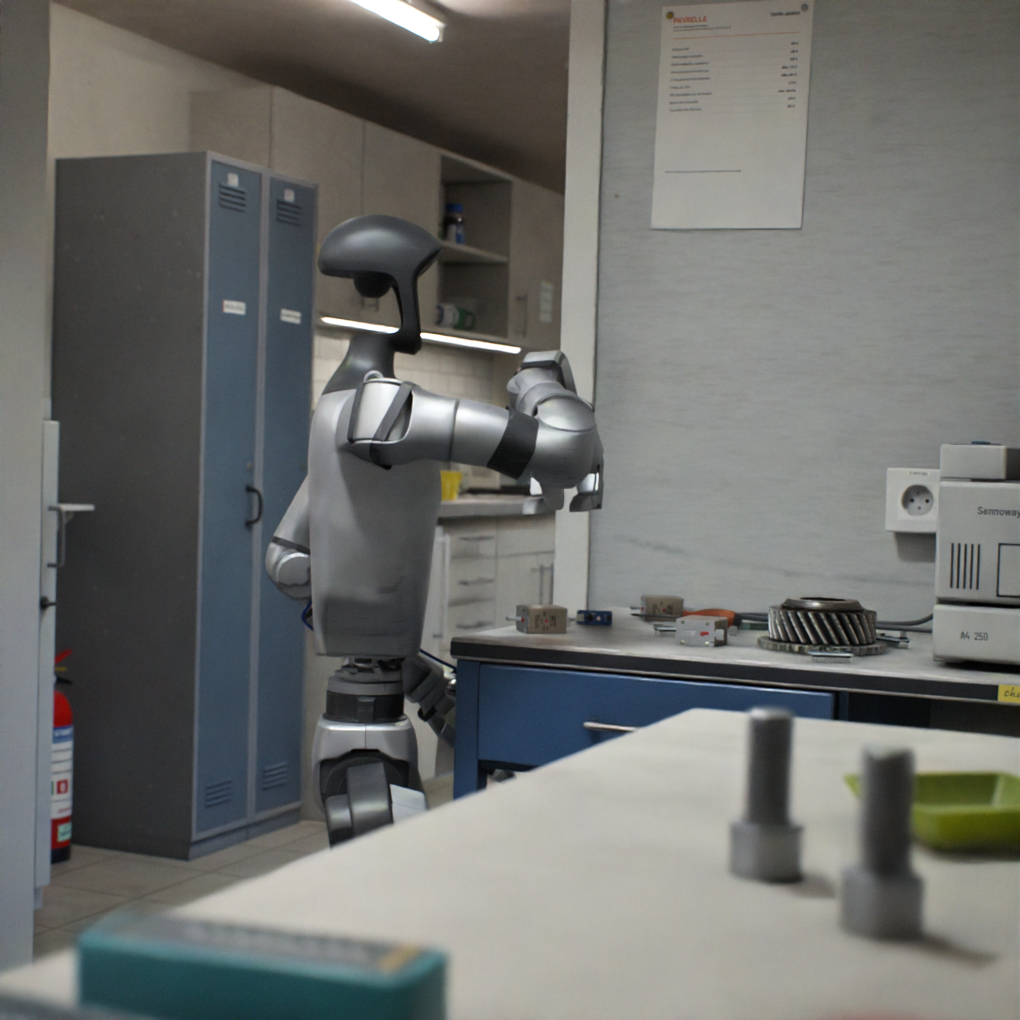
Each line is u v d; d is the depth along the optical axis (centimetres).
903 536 225.1
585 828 77.8
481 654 192.2
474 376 700.0
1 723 290.7
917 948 60.1
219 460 452.0
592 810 81.8
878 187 225.4
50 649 372.6
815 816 81.9
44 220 295.3
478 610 578.8
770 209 231.1
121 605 455.3
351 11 457.6
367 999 46.1
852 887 61.5
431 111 589.4
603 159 241.0
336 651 189.2
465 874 68.7
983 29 219.5
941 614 176.5
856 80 226.3
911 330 224.1
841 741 104.2
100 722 458.9
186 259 444.6
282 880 66.9
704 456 235.9
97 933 49.2
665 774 91.6
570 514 243.0
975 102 220.1
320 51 504.9
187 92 513.6
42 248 295.1
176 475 447.3
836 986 55.4
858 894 61.3
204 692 450.1
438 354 669.9
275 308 473.5
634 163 239.2
